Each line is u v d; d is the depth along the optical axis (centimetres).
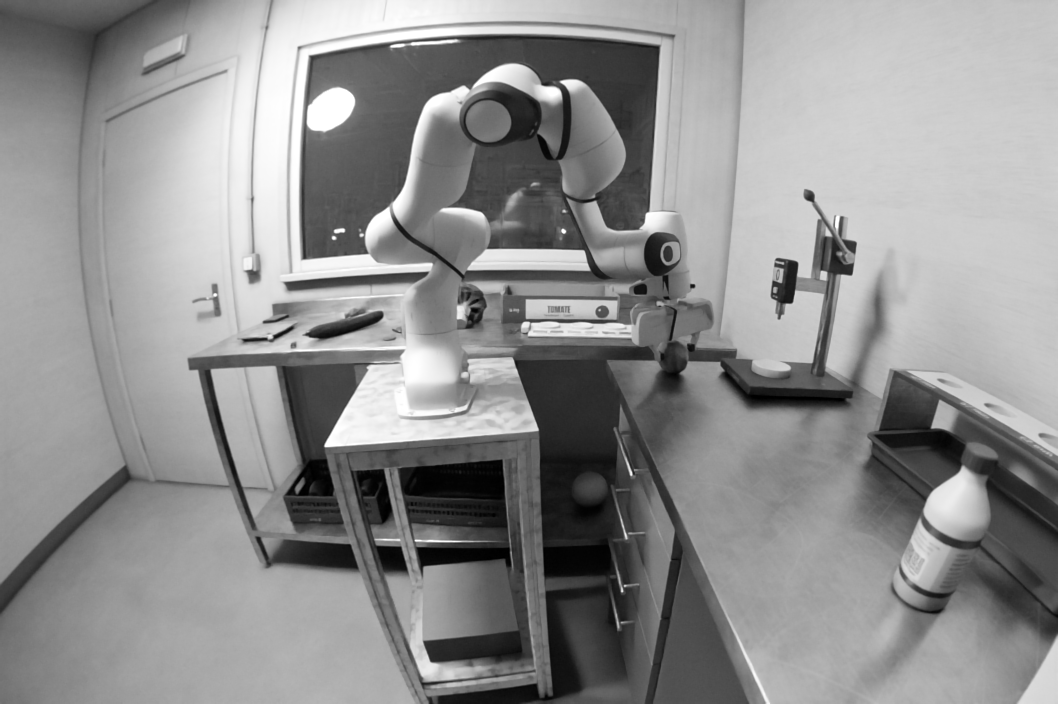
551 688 109.5
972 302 67.8
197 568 125.8
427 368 81.7
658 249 80.2
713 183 170.3
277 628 114.2
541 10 130.6
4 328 65.4
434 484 175.7
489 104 51.2
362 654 114.8
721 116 159.2
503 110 52.2
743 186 164.5
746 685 32.1
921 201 77.4
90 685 57.1
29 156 55.8
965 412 51.1
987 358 65.3
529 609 95.1
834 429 77.9
